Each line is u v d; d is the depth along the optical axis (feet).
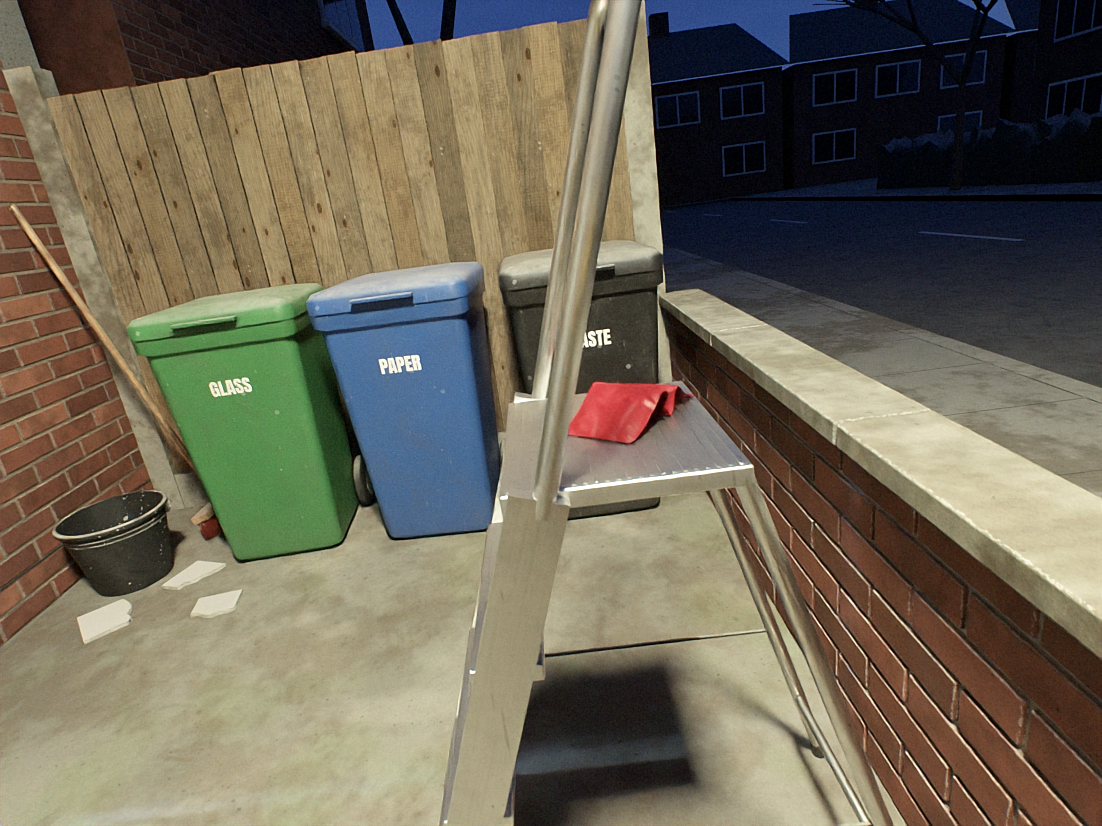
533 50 7.240
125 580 6.776
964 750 2.776
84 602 6.812
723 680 4.573
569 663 4.946
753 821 3.558
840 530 3.788
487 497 6.908
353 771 4.242
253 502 6.838
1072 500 2.396
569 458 2.266
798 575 4.580
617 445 2.322
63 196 7.581
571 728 4.343
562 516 2.002
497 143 7.535
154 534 6.895
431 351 6.230
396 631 5.615
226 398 6.376
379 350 6.239
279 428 6.549
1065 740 2.183
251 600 6.410
